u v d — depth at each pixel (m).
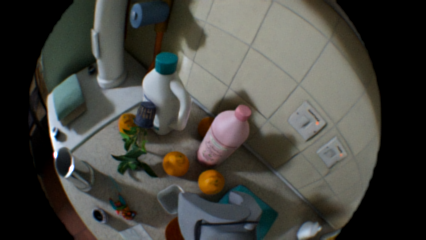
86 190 0.270
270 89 0.358
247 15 0.280
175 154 0.361
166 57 0.297
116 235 0.233
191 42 0.439
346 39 0.135
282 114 0.369
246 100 0.428
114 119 0.493
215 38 0.378
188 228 0.158
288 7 0.201
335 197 0.311
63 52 0.393
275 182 0.465
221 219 0.127
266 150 0.472
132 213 0.277
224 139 0.302
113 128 0.422
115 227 0.249
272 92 0.358
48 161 0.744
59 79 0.472
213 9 0.322
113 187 0.320
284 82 0.321
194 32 0.409
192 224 0.152
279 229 0.350
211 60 0.432
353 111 0.201
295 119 0.335
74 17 0.292
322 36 0.187
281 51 0.283
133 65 0.673
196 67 0.486
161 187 0.369
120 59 0.501
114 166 0.357
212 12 0.330
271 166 0.487
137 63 0.689
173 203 0.349
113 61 0.471
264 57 0.322
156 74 0.314
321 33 0.184
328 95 0.248
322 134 0.301
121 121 0.380
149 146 0.429
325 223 0.359
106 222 0.239
